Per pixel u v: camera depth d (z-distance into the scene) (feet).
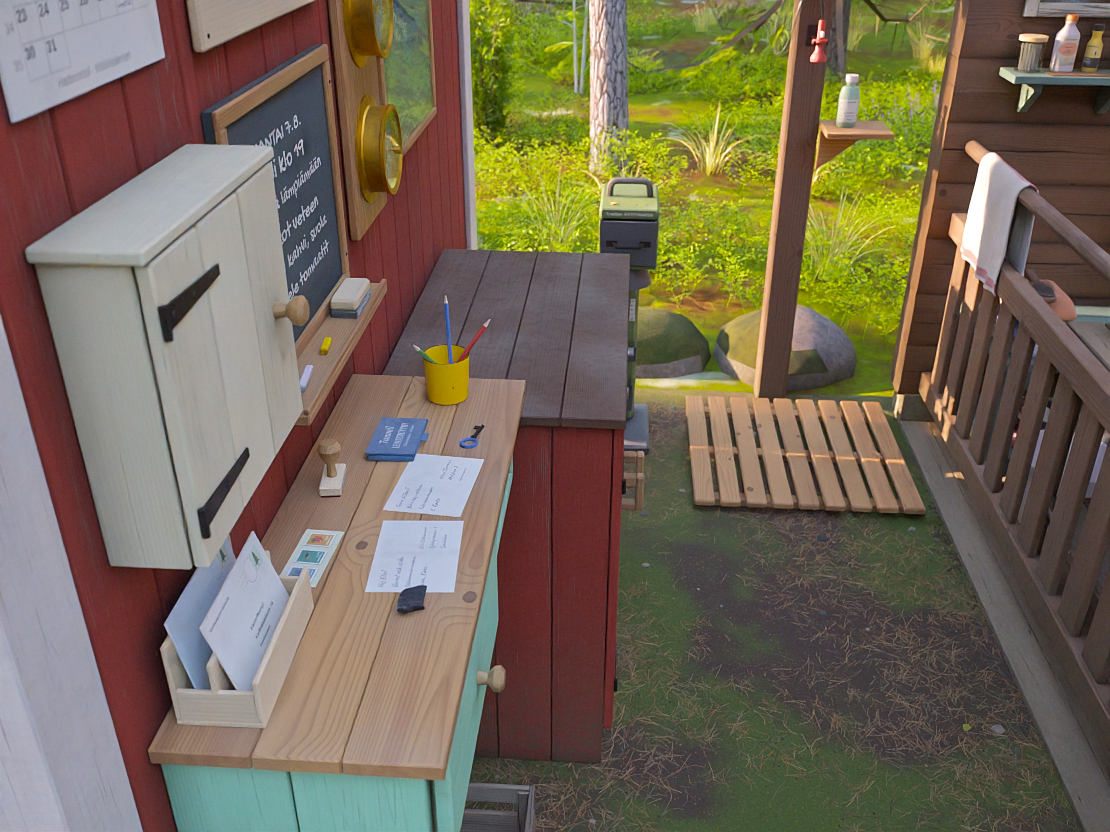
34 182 2.573
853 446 11.014
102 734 3.025
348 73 5.172
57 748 2.778
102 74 2.849
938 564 9.195
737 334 12.538
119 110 2.990
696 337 12.592
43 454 2.662
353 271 5.657
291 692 3.537
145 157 3.163
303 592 3.787
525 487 6.109
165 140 3.296
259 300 3.341
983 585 8.909
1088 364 7.281
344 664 3.661
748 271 13.814
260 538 4.323
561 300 7.318
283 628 3.557
